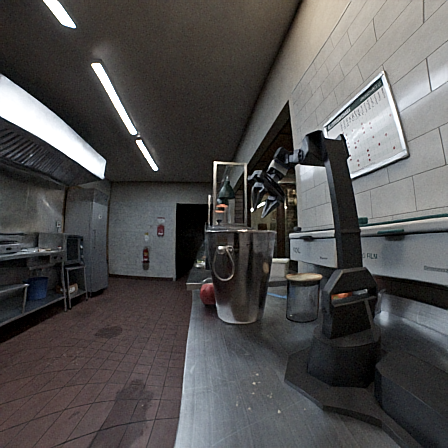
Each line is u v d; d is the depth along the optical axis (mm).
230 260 517
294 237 967
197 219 11126
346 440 166
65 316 2013
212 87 1996
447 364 262
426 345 302
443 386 176
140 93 1950
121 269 5212
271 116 1733
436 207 371
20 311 1582
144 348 1731
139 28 1121
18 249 1575
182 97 2140
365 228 502
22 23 1111
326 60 800
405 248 358
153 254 5416
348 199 333
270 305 730
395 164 510
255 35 1270
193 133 3048
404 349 296
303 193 1171
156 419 872
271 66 1655
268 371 310
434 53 368
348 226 320
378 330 260
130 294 3719
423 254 307
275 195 703
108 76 1514
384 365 204
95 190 3251
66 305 2163
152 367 1407
